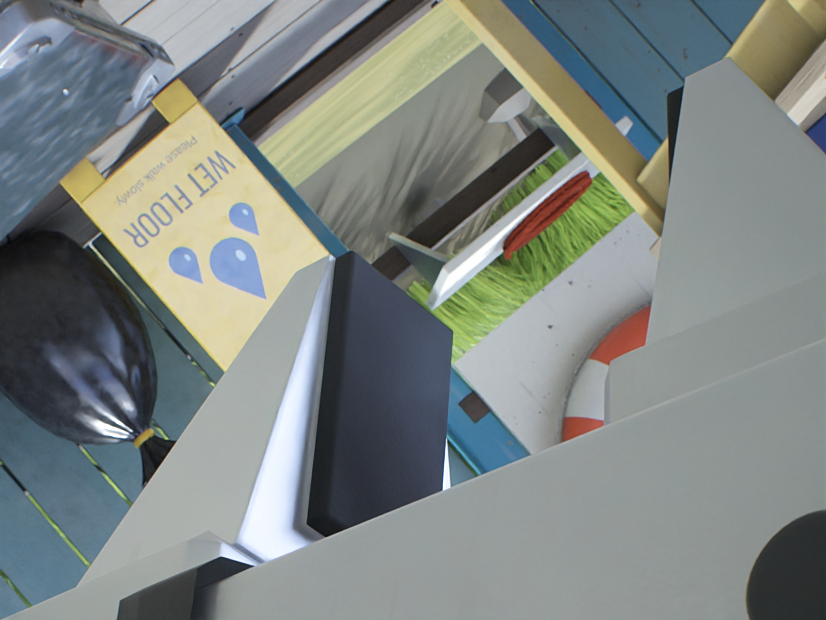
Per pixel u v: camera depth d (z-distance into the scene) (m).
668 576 0.084
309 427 0.147
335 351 0.150
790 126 0.123
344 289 0.153
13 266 3.275
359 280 0.154
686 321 0.117
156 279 3.296
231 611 0.104
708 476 0.085
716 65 0.133
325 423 0.147
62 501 3.666
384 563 0.097
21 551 3.654
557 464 0.092
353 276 0.153
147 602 0.108
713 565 0.083
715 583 0.082
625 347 3.593
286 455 0.144
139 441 3.375
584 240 8.240
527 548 0.091
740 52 2.061
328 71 3.768
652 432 0.088
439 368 0.159
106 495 3.672
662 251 0.124
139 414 3.350
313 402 0.148
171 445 3.373
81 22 1.707
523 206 3.459
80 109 1.863
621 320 3.642
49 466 3.670
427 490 0.153
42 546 3.657
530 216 3.508
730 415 0.086
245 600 0.103
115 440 3.385
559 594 0.088
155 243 3.284
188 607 0.105
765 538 0.081
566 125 2.574
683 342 0.110
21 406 3.347
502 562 0.092
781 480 0.082
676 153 0.130
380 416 0.151
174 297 3.305
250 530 0.139
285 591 0.102
